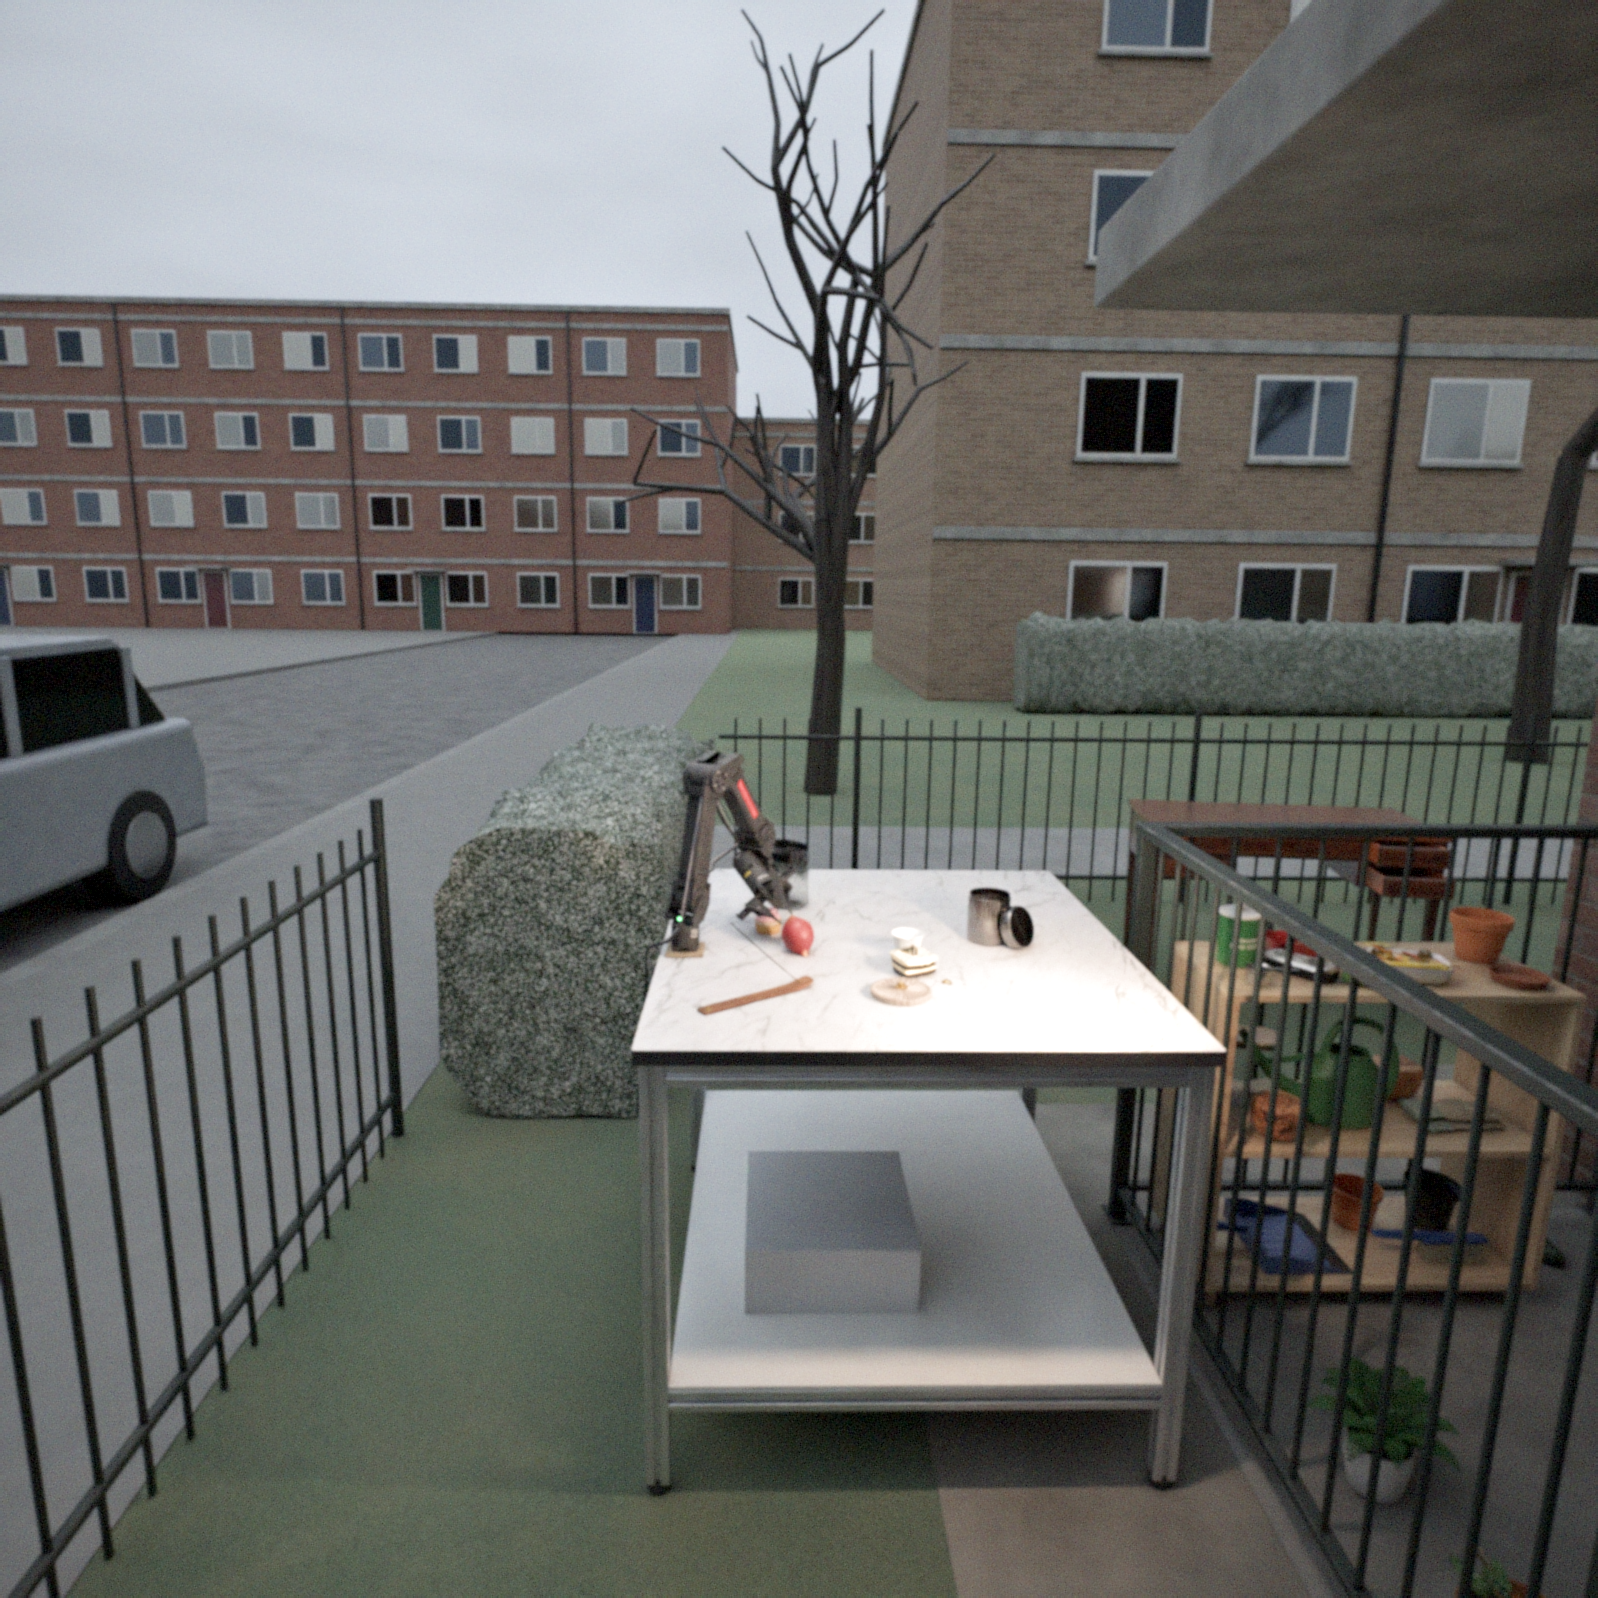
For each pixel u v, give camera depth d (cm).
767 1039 181.5
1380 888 398.1
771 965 217.2
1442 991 234.0
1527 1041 248.0
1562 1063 237.0
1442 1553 185.1
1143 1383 192.8
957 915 252.3
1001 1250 231.1
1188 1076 182.0
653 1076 179.8
